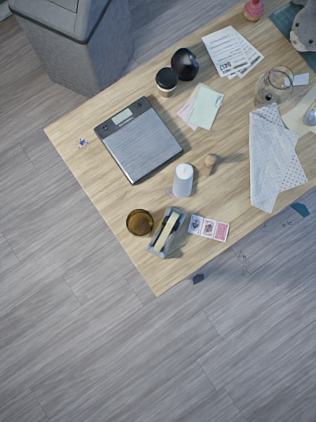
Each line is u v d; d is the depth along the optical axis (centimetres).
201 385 198.8
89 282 206.4
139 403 197.6
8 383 199.2
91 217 211.4
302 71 127.2
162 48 225.5
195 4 229.5
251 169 121.2
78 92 218.4
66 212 211.9
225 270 207.1
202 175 122.3
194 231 119.4
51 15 154.9
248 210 120.7
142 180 122.2
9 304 204.9
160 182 122.1
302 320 203.2
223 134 124.2
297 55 128.1
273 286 205.8
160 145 120.5
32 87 222.4
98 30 165.8
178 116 125.2
